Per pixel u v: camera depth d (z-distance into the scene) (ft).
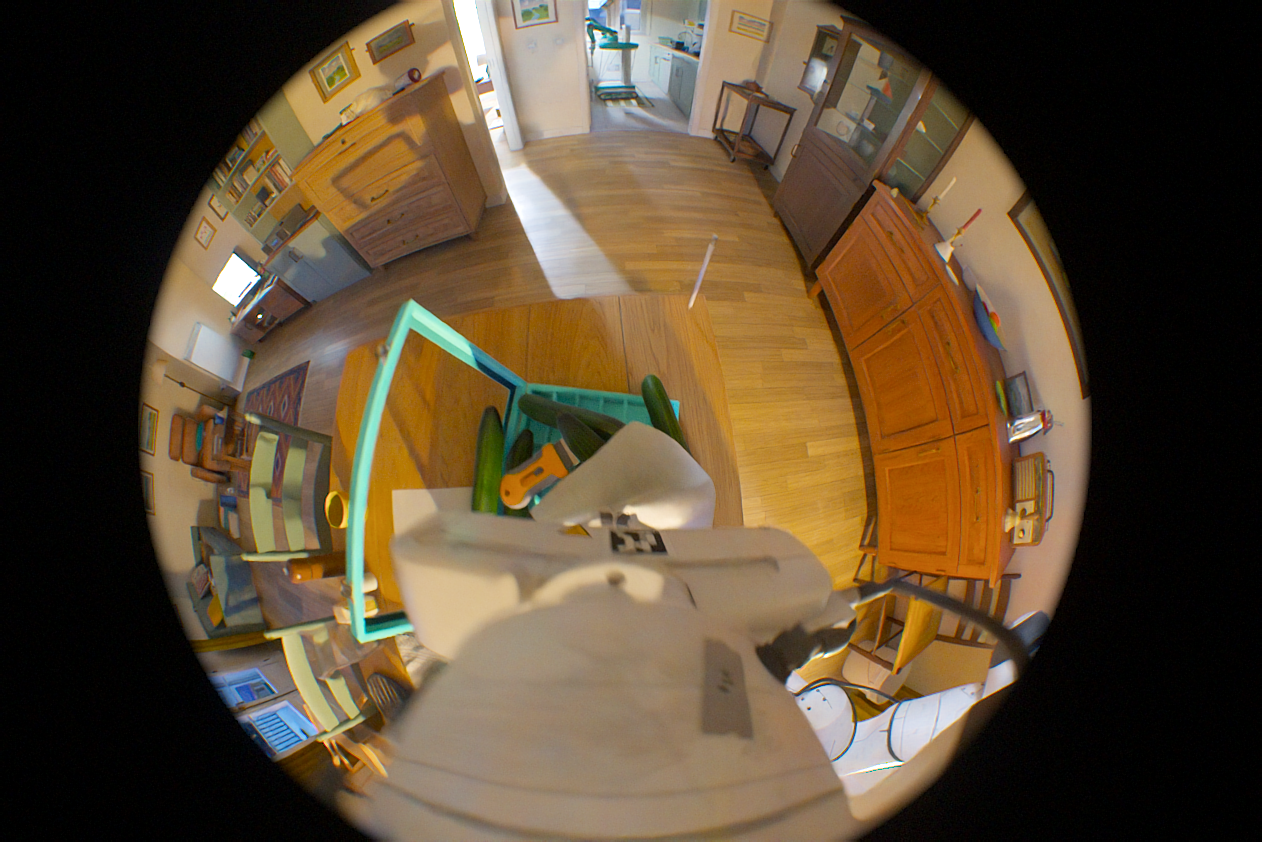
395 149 2.161
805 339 4.386
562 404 1.320
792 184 3.874
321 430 4.066
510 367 1.612
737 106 4.708
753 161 5.838
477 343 1.651
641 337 1.647
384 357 0.707
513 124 4.998
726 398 1.567
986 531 1.101
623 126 6.238
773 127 4.561
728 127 5.630
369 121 1.388
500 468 1.193
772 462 3.934
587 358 1.619
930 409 2.131
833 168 2.630
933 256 1.517
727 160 5.749
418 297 4.637
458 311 4.518
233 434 2.810
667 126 6.296
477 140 3.395
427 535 0.349
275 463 3.876
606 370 1.603
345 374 1.634
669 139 5.992
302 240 2.797
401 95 1.250
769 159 5.344
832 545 3.629
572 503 1.168
